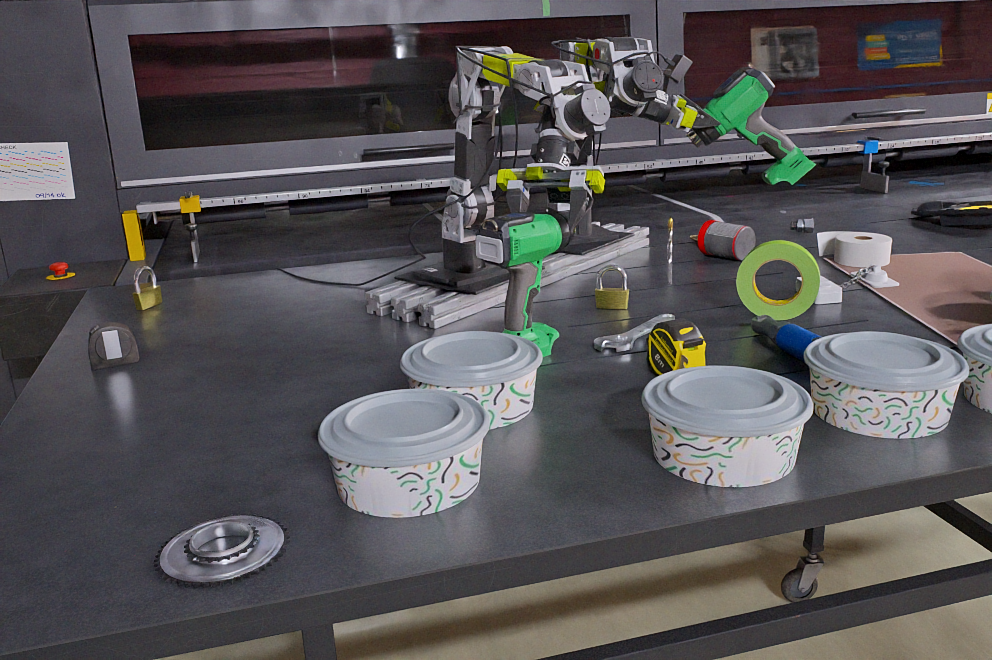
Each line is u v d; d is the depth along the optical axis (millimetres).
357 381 1288
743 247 1832
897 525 2538
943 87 3541
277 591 802
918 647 2044
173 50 2604
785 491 934
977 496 2671
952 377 1016
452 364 1131
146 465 1057
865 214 2235
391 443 902
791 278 1707
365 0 2144
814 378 1096
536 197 2665
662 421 955
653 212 2373
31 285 1928
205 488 995
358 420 978
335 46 2720
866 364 1070
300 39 2878
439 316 1515
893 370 1029
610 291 1557
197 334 1532
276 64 2831
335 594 808
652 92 1485
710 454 936
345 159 2208
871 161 2640
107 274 1994
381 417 982
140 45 2876
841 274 1719
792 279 1700
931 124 2639
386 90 2968
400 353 1395
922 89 3518
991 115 2671
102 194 2086
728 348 1353
